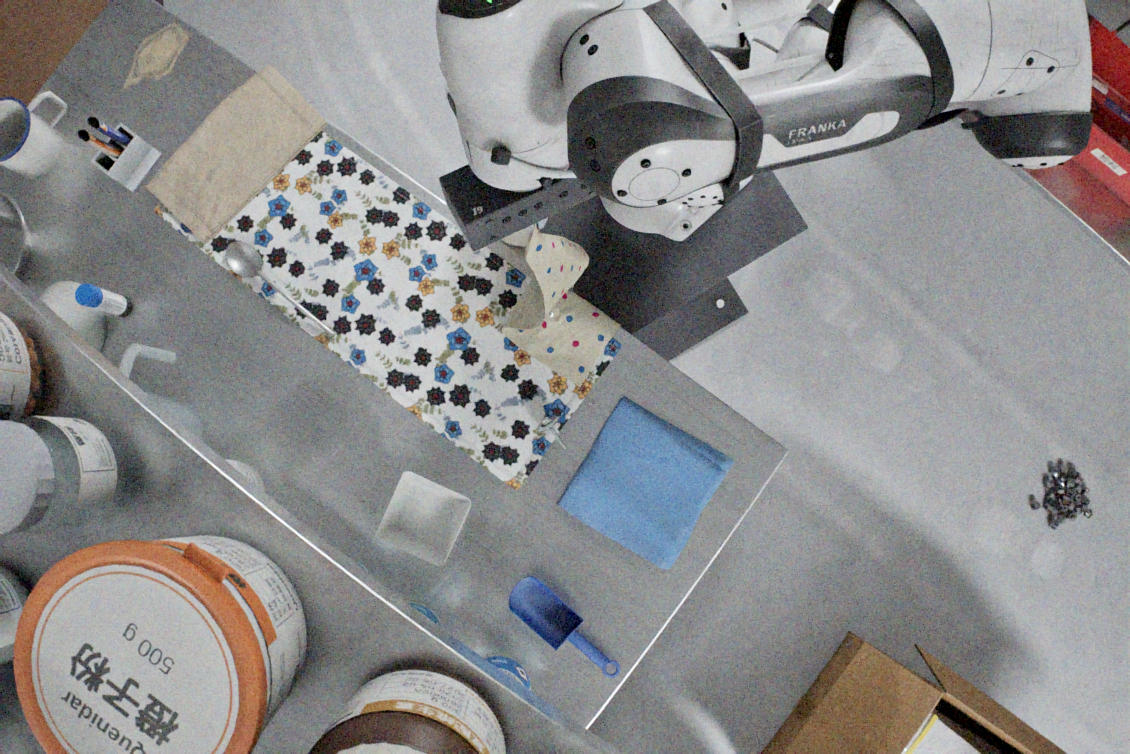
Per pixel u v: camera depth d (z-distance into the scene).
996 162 1.796
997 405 1.740
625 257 1.087
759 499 1.715
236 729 0.312
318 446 0.903
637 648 0.885
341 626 0.418
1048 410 1.741
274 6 1.812
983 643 1.688
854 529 1.711
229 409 0.905
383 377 0.910
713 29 0.717
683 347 1.732
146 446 0.425
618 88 0.469
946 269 1.769
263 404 0.906
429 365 0.912
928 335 1.754
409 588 0.889
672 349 1.731
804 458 1.725
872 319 1.755
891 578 1.701
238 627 0.315
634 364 0.915
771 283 1.760
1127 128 1.600
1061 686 1.678
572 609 0.865
